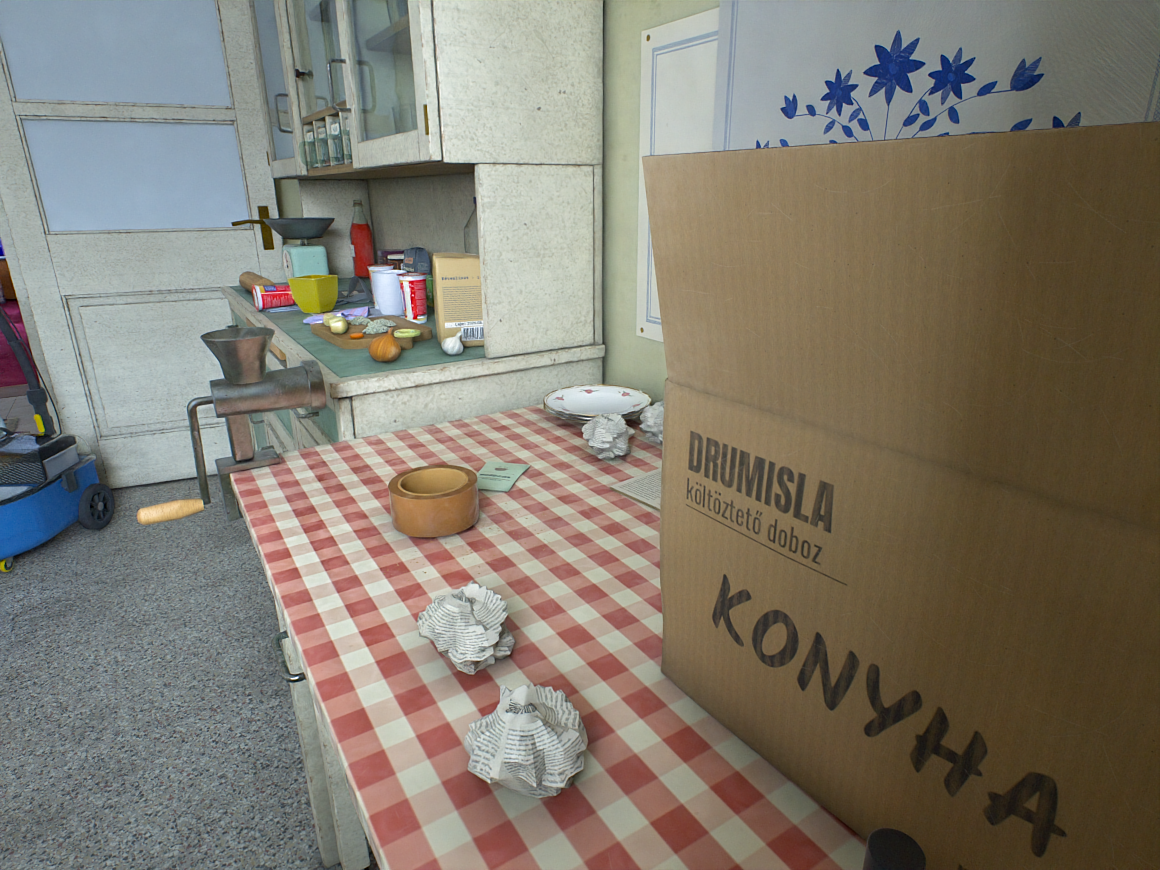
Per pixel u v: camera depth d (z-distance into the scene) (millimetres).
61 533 2488
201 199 2677
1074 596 293
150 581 2174
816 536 397
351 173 1677
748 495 436
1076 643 296
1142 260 237
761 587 442
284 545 775
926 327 310
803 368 378
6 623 1966
